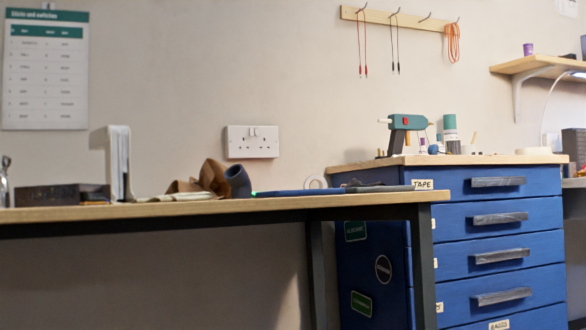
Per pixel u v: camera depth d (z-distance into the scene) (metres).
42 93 1.378
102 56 1.475
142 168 1.528
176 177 1.581
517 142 2.338
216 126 1.655
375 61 1.978
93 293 1.432
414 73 2.069
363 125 1.939
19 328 1.315
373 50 1.976
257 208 1.091
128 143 1.218
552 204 1.882
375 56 1.979
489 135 2.255
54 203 1.029
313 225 1.742
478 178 1.663
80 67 1.437
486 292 1.703
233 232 1.668
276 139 1.731
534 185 1.839
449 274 1.629
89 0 1.456
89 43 1.455
